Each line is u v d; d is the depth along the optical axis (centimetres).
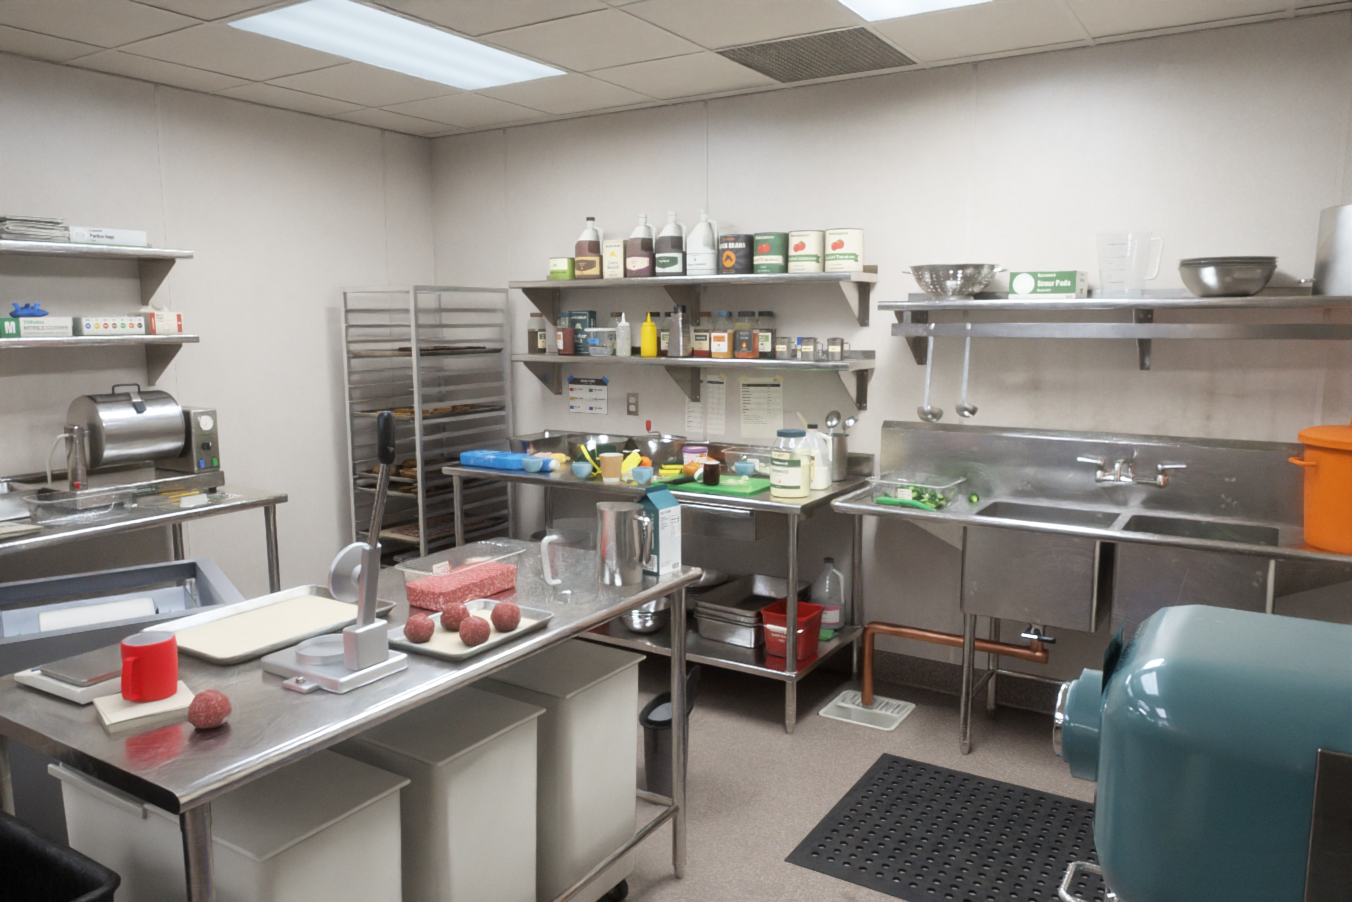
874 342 416.5
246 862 167.6
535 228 507.0
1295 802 72.2
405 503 543.7
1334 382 331.3
